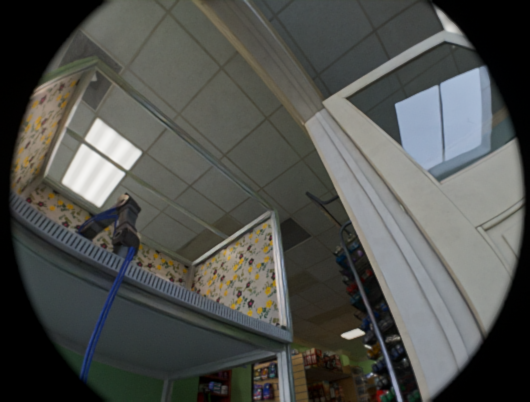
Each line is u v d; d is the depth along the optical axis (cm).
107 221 94.7
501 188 49.1
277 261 133.4
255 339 84.6
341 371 298.3
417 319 49.3
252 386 396.8
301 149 242.0
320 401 238.2
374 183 83.4
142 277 60.6
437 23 162.9
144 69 183.5
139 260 171.8
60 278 60.8
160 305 63.8
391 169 76.4
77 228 145.5
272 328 89.8
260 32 119.8
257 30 119.1
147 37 167.3
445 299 47.5
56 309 76.0
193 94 200.8
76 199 151.7
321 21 167.5
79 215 151.4
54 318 82.8
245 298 138.0
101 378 114.7
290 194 280.6
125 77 186.0
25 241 43.4
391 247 64.8
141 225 304.0
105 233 161.0
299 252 357.3
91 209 157.7
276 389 251.7
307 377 288.6
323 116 143.2
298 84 138.2
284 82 138.3
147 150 233.4
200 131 224.0
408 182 68.9
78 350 102.7
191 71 188.1
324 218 310.7
